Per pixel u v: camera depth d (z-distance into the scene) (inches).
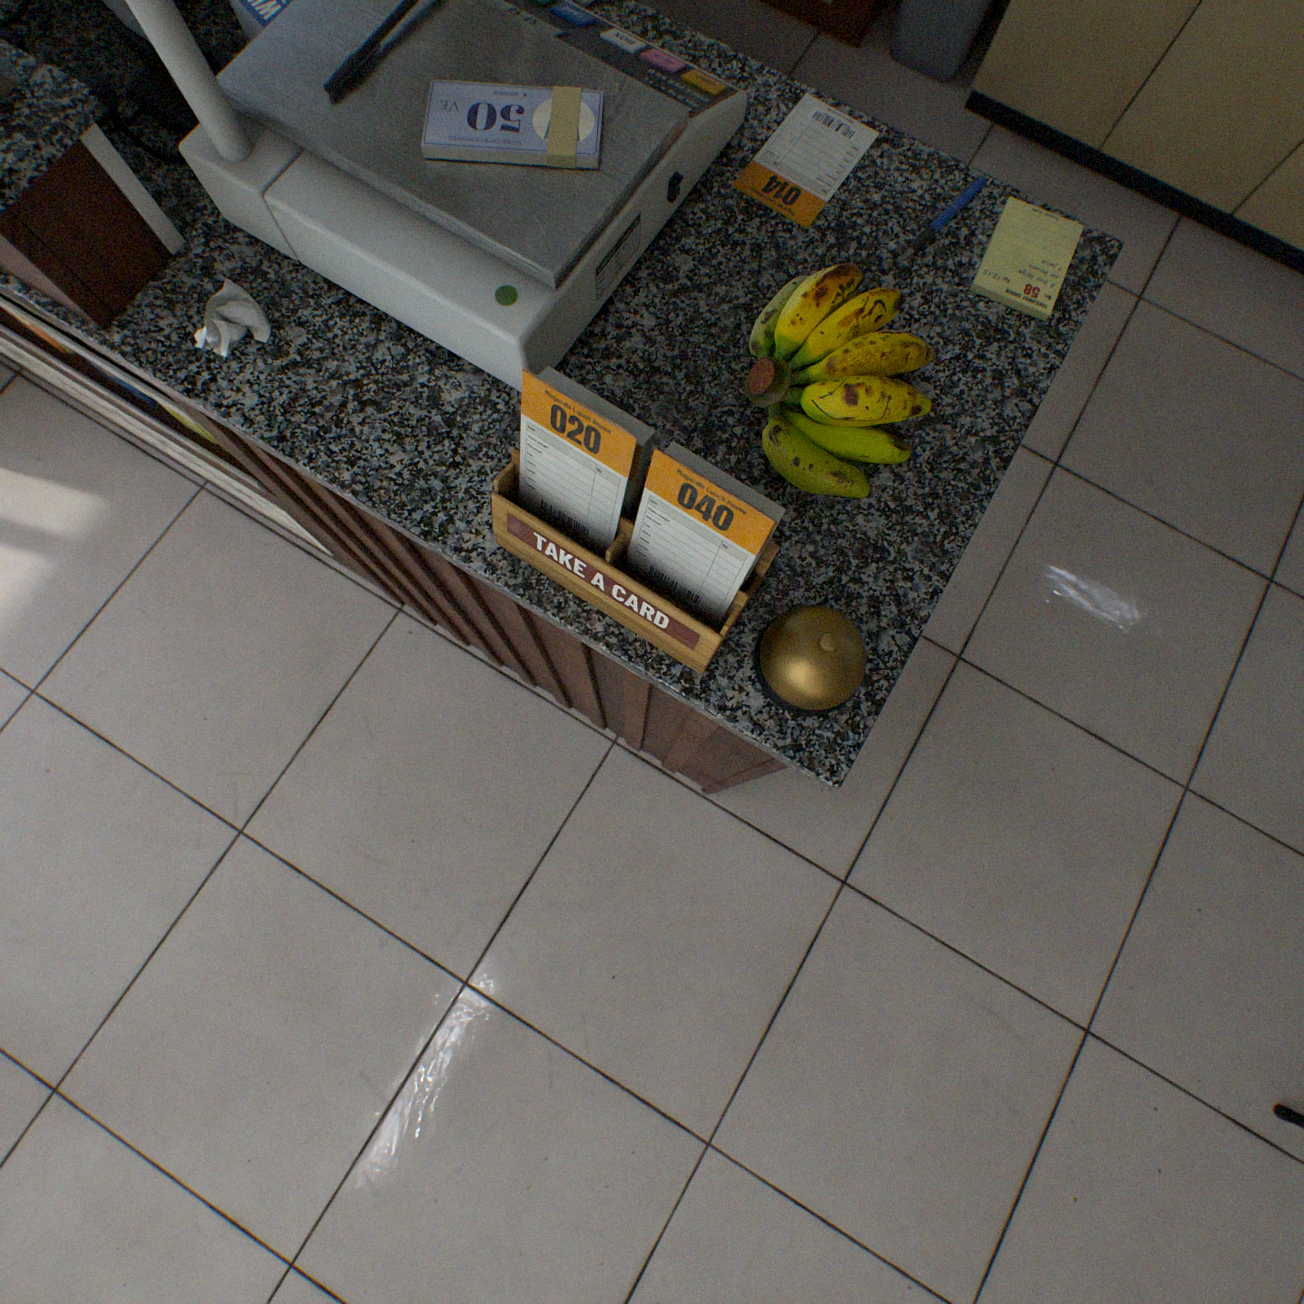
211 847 56.09
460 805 57.39
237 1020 53.26
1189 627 62.64
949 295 27.23
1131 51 61.84
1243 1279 51.04
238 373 25.61
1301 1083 54.24
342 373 25.73
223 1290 49.26
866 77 76.18
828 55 76.75
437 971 54.46
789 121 28.91
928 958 55.65
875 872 57.06
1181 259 71.82
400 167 22.65
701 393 25.93
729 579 20.17
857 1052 53.94
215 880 55.52
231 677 59.26
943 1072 53.77
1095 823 58.43
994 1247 51.16
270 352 25.85
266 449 25.77
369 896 55.58
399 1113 52.13
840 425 23.44
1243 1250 51.49
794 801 58.20
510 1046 53.38
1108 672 61.47
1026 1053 54.23
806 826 57.76
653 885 56.37
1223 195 67.20
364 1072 52.69
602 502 20.60
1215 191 67.28
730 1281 50.23
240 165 23.37
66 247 23.32
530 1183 51.31
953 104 75.66
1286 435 67.43
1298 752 60.29
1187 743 60.20
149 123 28.07
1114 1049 54.46
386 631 60.55
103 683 58.85
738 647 23.76
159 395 34.79
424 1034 53.41
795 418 24.44
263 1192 50.71
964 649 61.59
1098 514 64.94
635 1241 50.65
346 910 55.29
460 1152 51.65
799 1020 54.35
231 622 60.35
